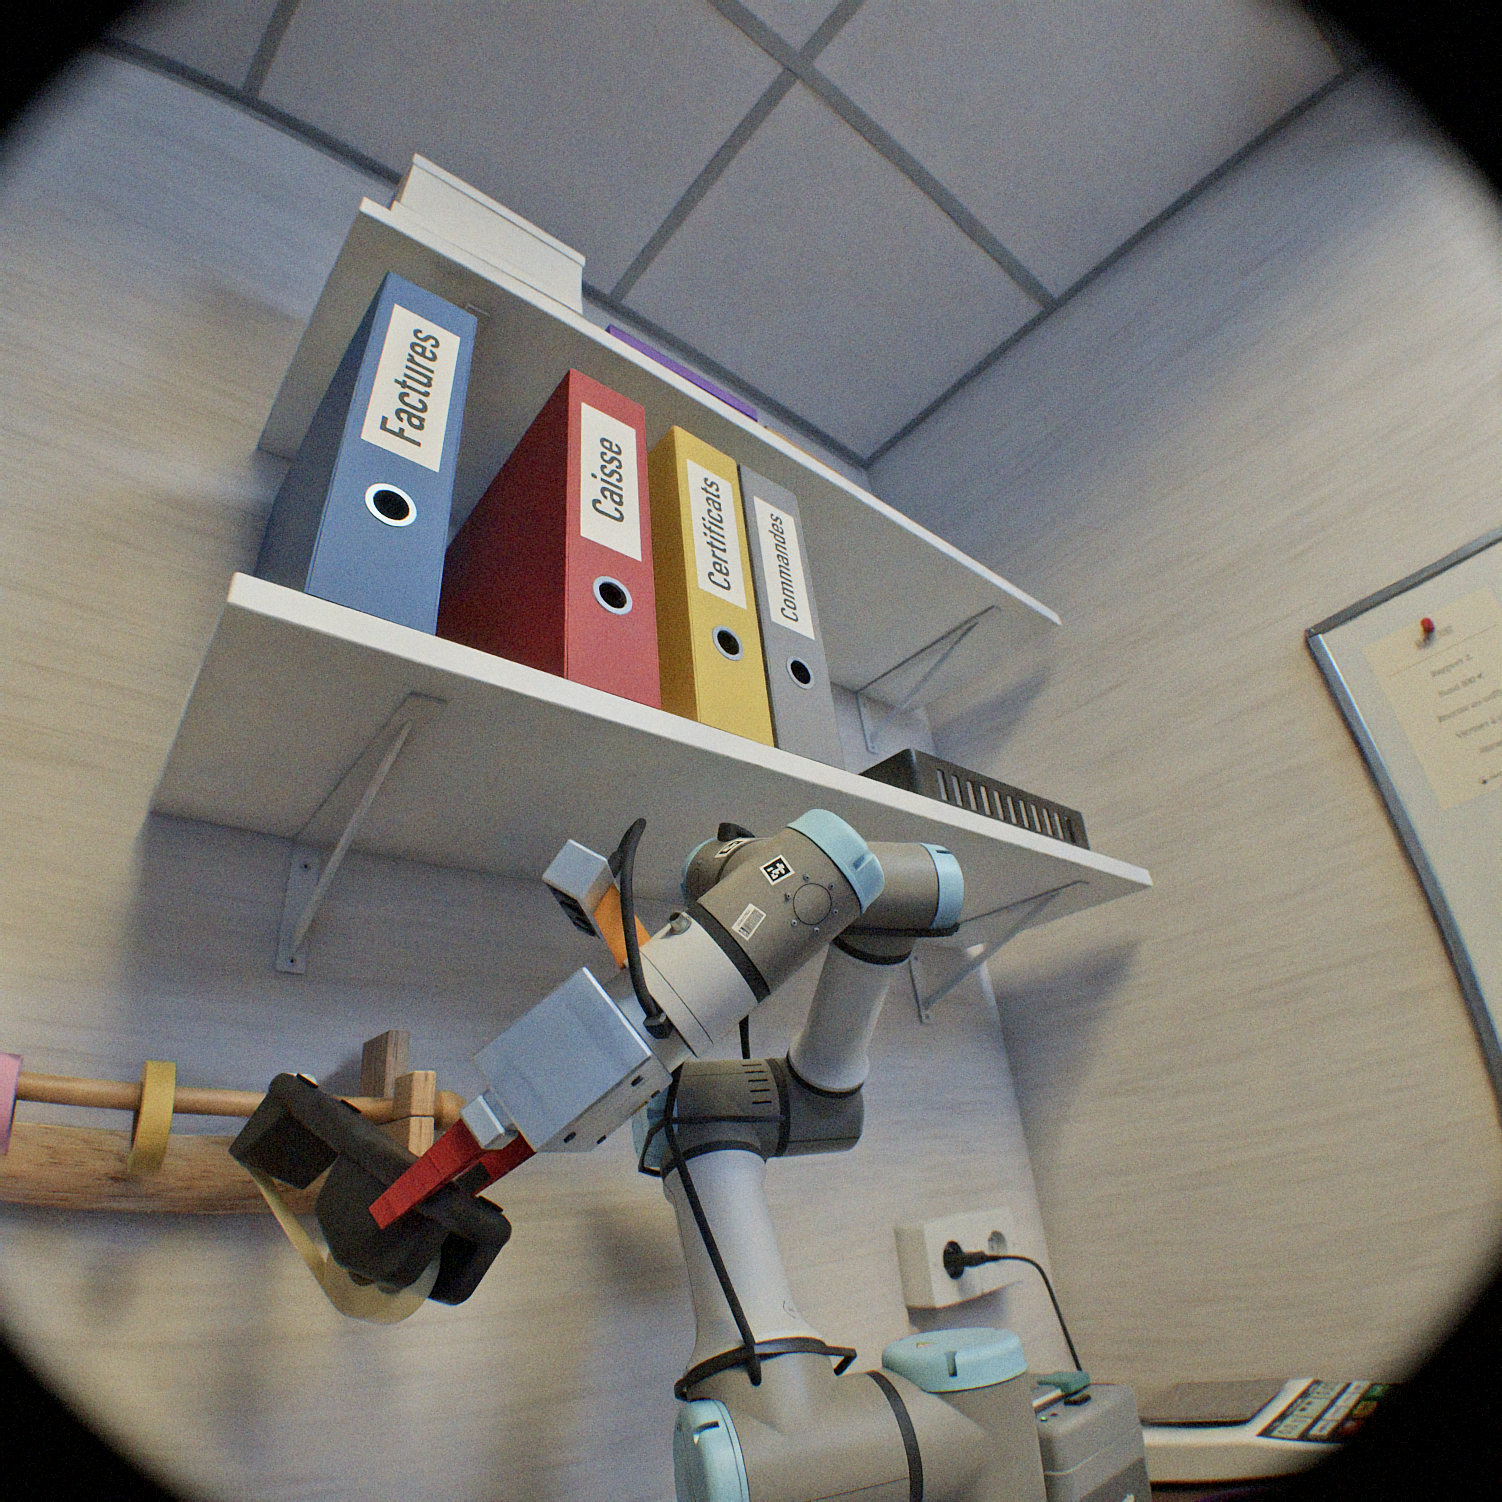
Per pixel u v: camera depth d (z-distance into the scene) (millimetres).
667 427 812
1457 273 867
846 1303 774
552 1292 611
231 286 844
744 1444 395
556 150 1103
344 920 643
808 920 418
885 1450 403
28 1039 471
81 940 517
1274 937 895
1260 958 901
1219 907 953
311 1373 485
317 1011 600
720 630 645
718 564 683
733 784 624
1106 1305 915
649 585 612
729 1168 548
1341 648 904
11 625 567
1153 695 1091
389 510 545
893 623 1133
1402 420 904
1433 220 897
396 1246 337
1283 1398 641
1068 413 1320
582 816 651
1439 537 848
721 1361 438
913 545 996
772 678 661
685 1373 456
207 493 724
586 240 1227
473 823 645
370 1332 520
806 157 1142
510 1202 625
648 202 1184
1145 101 1078
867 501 930
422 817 628
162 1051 521
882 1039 976
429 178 746
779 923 413
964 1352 445
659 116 1075
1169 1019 964
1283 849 912
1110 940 1050
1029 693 1248
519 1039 350
